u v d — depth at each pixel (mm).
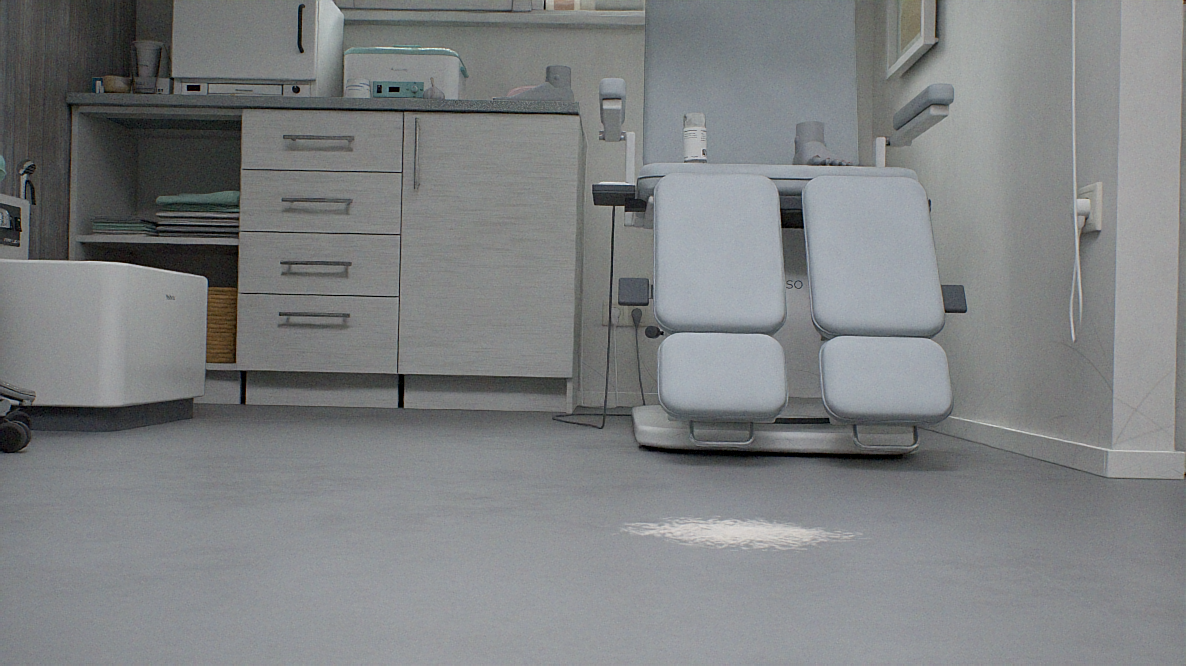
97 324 2242
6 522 1166
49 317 2244
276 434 2299
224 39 3254
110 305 2248
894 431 2140
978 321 2538
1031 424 2203
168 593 863
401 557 1027
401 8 3726
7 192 2941
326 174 3218
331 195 3218
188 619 785
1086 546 1171
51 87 3157
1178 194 1845
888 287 1935
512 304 3206
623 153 3664
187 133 3590
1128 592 947
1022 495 1582
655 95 2703
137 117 3316
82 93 3213
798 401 2289
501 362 3206
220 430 2365
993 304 2440
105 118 3427
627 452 2085
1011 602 898
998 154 2430
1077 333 1918
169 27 3696
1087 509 1453
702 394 1835
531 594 888
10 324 2246
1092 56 1957
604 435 2464
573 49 3669
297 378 3277
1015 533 1245
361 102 3197
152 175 3664
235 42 3254
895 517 1345
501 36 3674
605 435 2465
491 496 1447
